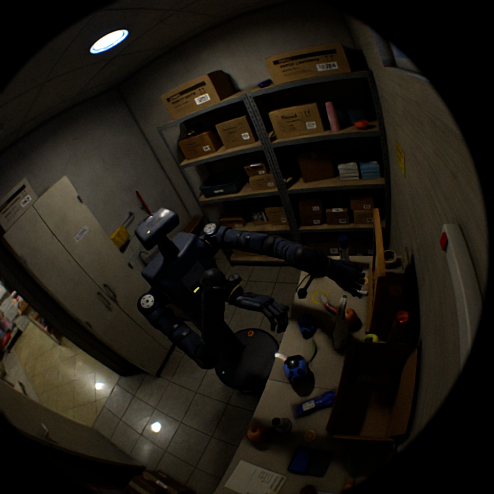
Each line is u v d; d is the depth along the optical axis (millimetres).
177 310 2532
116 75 1667
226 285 689
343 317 785
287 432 724
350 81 1345
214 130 1995
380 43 552
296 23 1144
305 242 2309
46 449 1091
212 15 1078
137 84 2077
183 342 836
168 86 2007
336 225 1983
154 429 1730
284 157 2157
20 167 1424
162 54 1728
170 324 889
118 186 2350
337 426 651
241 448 736
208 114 2123
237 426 1545
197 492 1145
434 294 509
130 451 1581
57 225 1401
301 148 1801
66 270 1463
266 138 1652
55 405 2255
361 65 1190
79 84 1270
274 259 2625
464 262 273
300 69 1183
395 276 995
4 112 718
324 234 2145
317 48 1015
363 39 746
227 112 2037
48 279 1339
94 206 2121
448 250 329
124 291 1894
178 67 1810
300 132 1566
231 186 2180
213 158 1979
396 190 1195
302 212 2061
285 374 876
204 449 1462
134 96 2209
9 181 1352
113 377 2366
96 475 1216
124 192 2420
